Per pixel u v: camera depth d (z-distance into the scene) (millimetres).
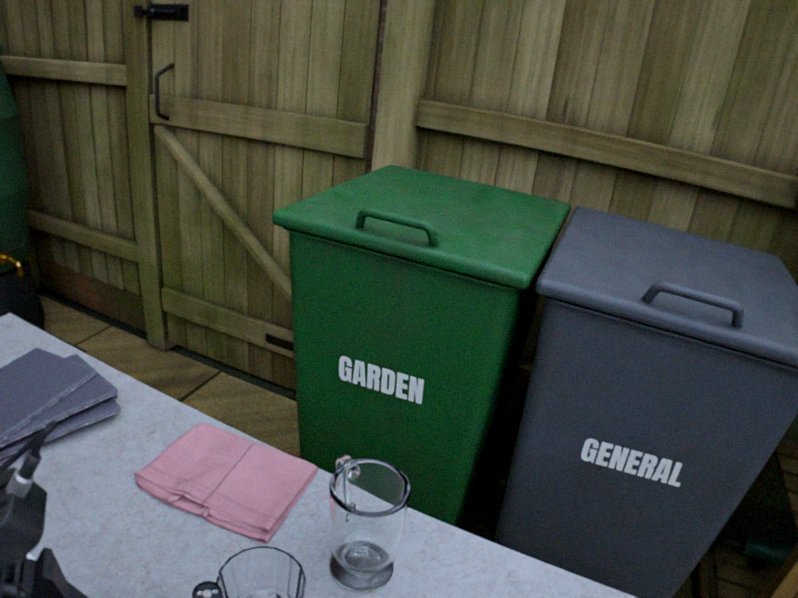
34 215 2257
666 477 896
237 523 615
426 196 1170
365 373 1076
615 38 1198
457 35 1340
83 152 2048
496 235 991
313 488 688
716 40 1110
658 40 1162
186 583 541
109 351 2108
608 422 903
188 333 2068
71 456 676
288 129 1535
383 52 1352
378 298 990
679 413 842
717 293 866
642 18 1154
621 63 1213
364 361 1065
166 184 1833
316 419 1190
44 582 314
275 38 1468
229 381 2035
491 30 1304
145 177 1843
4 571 297
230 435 737
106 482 647
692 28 1119
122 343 2170
